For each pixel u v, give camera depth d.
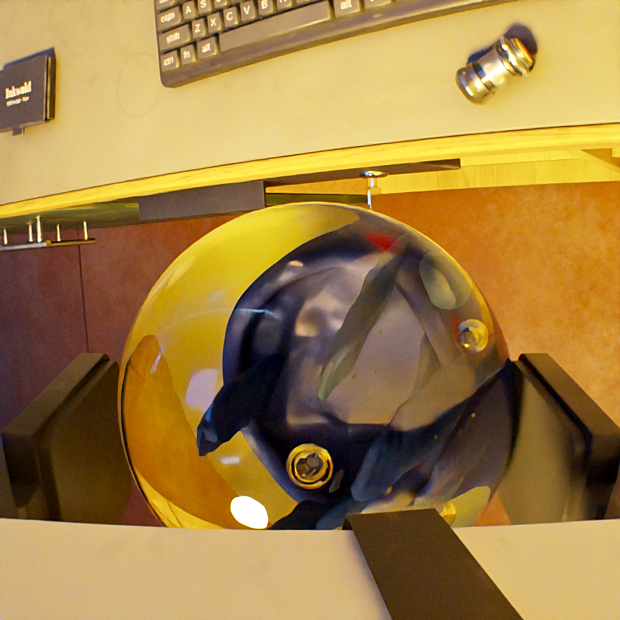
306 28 0.473
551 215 1.300
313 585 0.051
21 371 2.422
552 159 0.827
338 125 0.486
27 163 0.708
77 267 2.136
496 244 1.372
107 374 0.119
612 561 0.053
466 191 1.392
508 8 0.405
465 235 1.407
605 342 1.272
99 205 0.830
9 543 0.056
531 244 1.331
